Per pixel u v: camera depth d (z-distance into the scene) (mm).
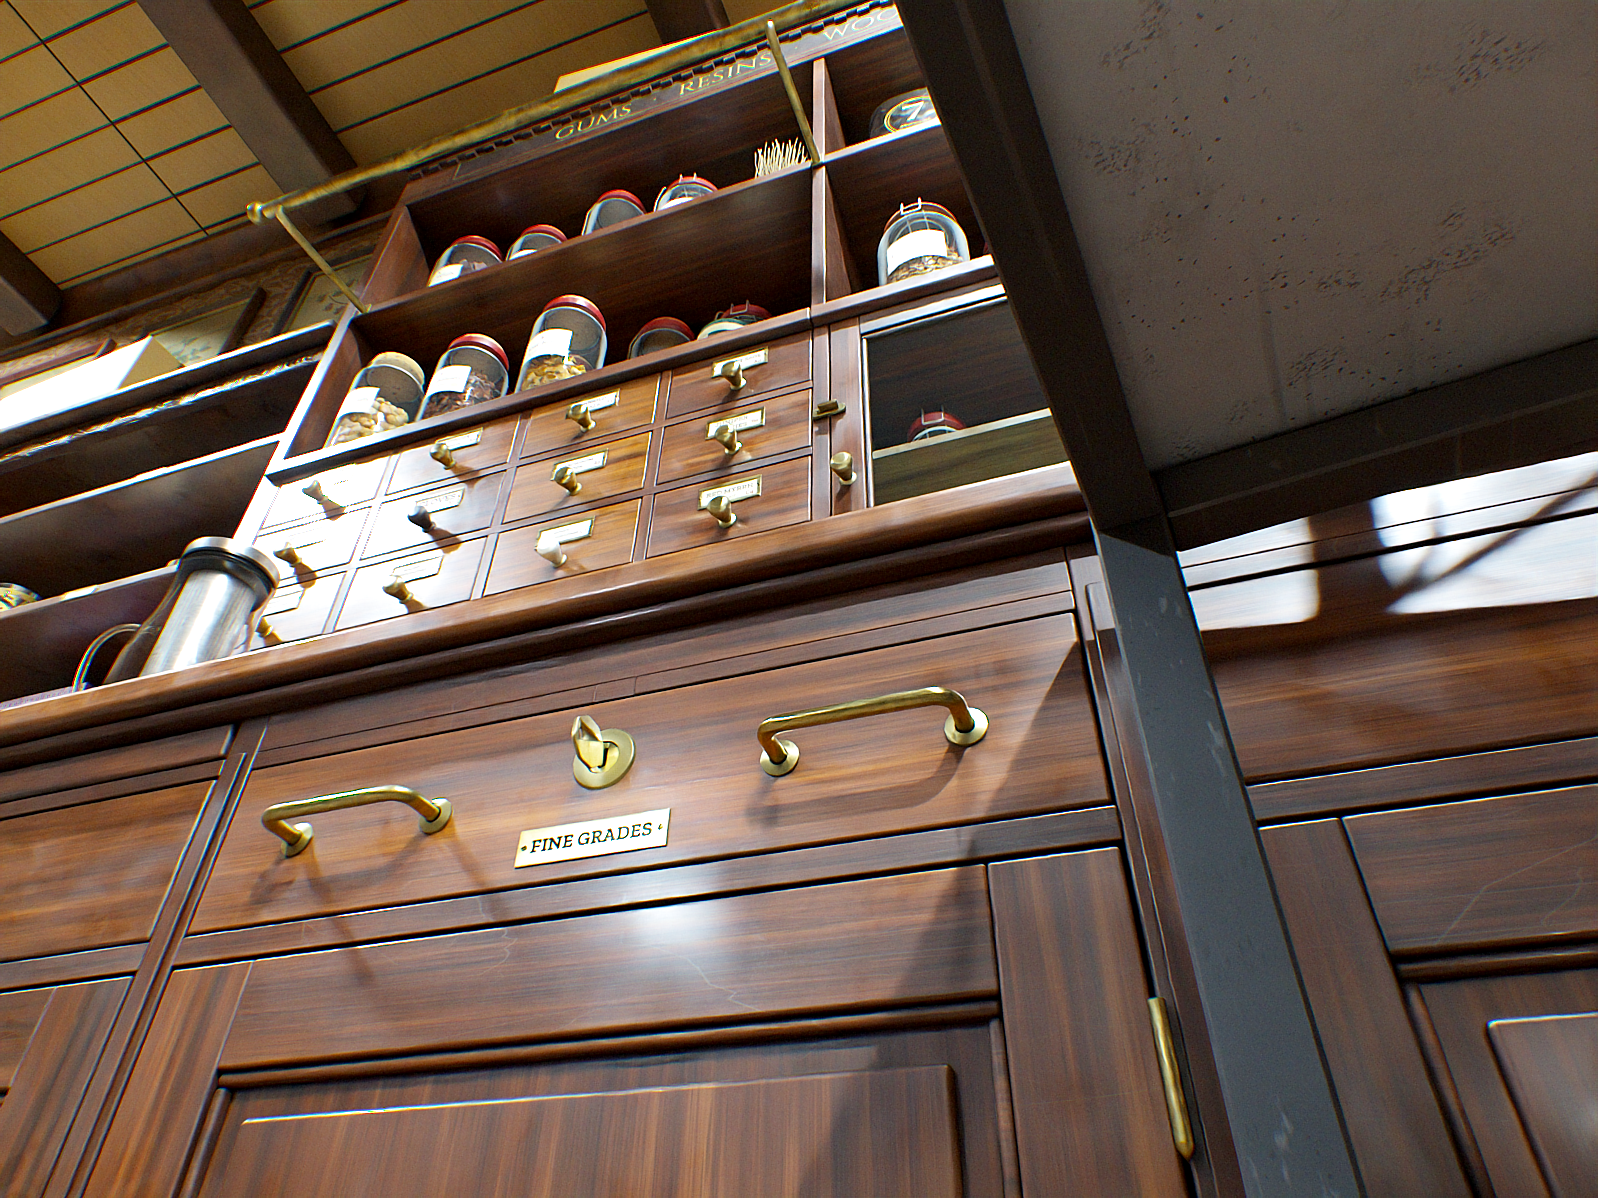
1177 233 358
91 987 569
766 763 505
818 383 1175
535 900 504
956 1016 407
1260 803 414
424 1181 440
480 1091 463
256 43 2280
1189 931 325
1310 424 422
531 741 570
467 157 1926
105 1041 544
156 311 2745
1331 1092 284
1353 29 306
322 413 1563
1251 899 323
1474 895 369
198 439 1922
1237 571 484
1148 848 415
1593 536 435
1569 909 356
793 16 1311
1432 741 406
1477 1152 328
